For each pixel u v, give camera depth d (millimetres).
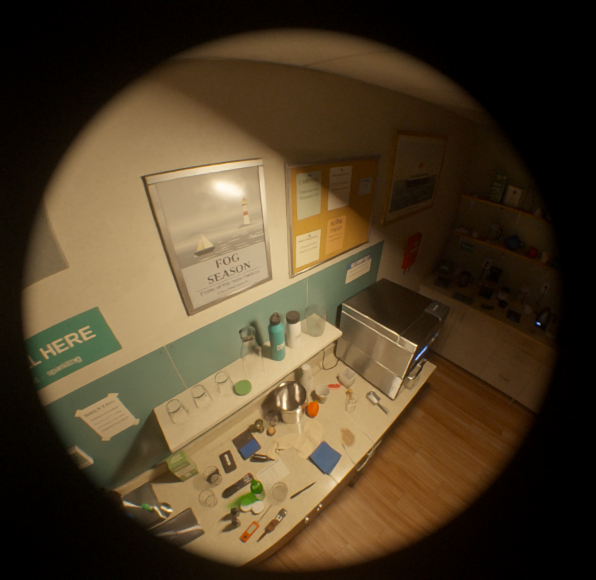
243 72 610
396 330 1246
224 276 891
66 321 596
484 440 1931
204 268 822
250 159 760
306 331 1296
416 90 962
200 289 848
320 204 1044
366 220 1336
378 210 1395
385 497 1669
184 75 523
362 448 1239
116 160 526
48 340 575
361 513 1592
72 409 698
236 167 732
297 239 1047
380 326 1288
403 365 1267
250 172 774
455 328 2421
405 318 1321
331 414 1411
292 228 1001
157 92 506
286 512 999
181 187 657
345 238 1280
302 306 1314
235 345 1102
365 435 1297
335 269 1366
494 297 2308
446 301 2392
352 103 914
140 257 674
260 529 945
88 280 602
